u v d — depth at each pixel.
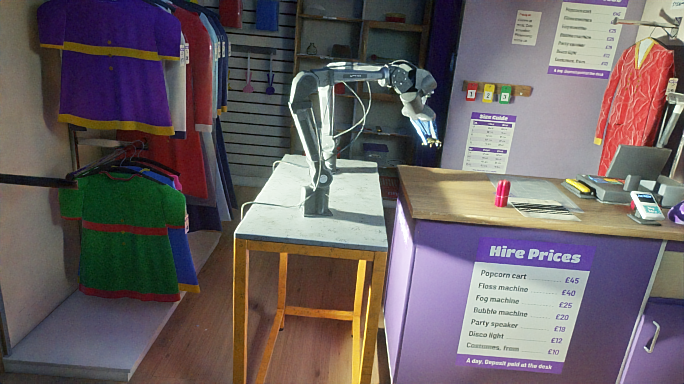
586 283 1.780
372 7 4.049
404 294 1.827
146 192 2.105
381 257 1.278
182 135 2.119
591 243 1.727
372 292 1.313
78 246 2.469
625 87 2.753
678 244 1.722
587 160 3.179
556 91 3.036
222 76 2.834
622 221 1.747
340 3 4.044
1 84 1.821
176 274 2.254
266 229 1.310
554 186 2.127
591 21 2.897
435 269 1.772
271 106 4.326
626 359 1.886
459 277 1.781
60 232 2.296
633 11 2.875
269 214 1.419
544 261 1.753
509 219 1.677
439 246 1.742
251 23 4.111
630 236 1.715
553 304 1.811
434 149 3.824
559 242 1.728
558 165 3.193
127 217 2.143
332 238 1.289
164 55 1.916
